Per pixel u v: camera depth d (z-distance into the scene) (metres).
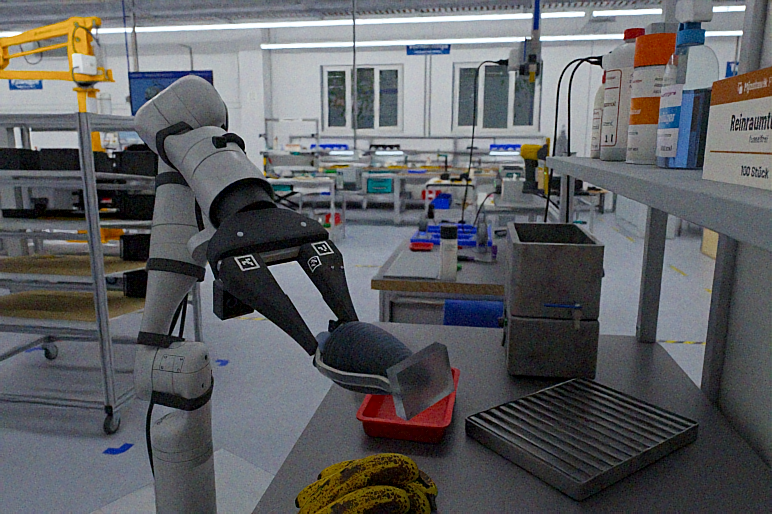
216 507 0.952
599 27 9.902
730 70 10.873
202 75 7.676
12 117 2.535
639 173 0.650
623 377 1.235
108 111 8.132
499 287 2.047
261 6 10.338
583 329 1.171
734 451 0.939
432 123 12.007
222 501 1.037
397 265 2.323
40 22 9.192
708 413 1.071
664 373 1.256
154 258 0.892
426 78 11.852
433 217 3.323
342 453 0.932
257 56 11.910
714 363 1.164
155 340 0.871
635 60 0.914
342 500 0.655
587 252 1.140
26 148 3.520
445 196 7.734
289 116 12.497
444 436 0.986
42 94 13.395
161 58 12.735
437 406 1.093
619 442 0.918
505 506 0.797
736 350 1.098
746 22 1.059
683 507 0.795
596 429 0.953
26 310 2.926
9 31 9.762
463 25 11.530
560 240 1.452
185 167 0.615
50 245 6.402
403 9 8.216
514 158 11.862
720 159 0.515
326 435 0.989
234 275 0.510
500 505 0.799
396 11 8.346
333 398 1.133
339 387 1.183
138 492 1.064
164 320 0.902
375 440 0.973
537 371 1.205
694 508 0.792
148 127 0.645
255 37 11.841
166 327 0.917
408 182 12.334
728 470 0.884
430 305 2.150
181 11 10.624
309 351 0.495
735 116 0.487
